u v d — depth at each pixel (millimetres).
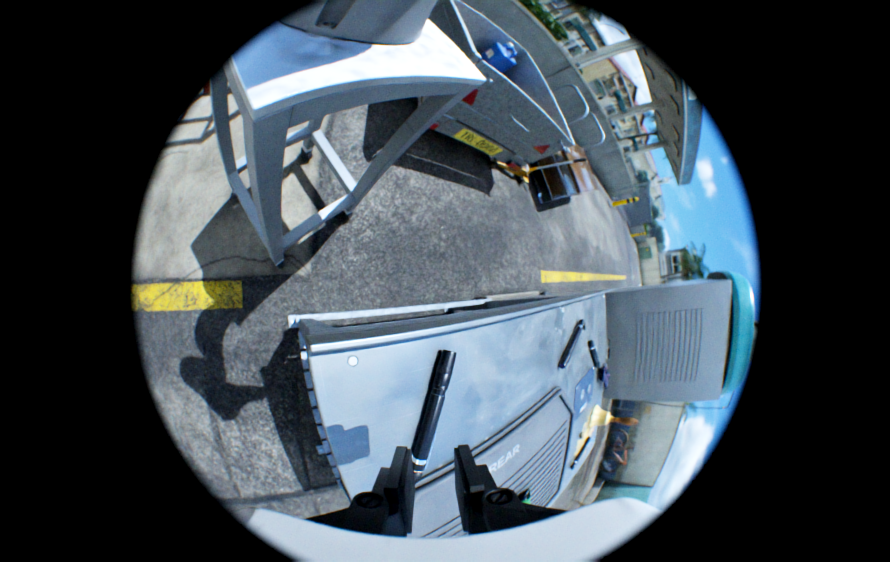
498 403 255
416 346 193
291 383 681
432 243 1168
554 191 1943
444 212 1239
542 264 1899
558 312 374
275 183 224
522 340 294
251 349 602
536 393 313
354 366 157
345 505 673
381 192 1004
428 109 359
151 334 293
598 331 560
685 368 471
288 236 567
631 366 664
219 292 538
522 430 278
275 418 607
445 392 192
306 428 680
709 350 393
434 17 733
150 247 303
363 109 948
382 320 961
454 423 210
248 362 585
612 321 746
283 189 713
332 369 146
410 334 152
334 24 106
